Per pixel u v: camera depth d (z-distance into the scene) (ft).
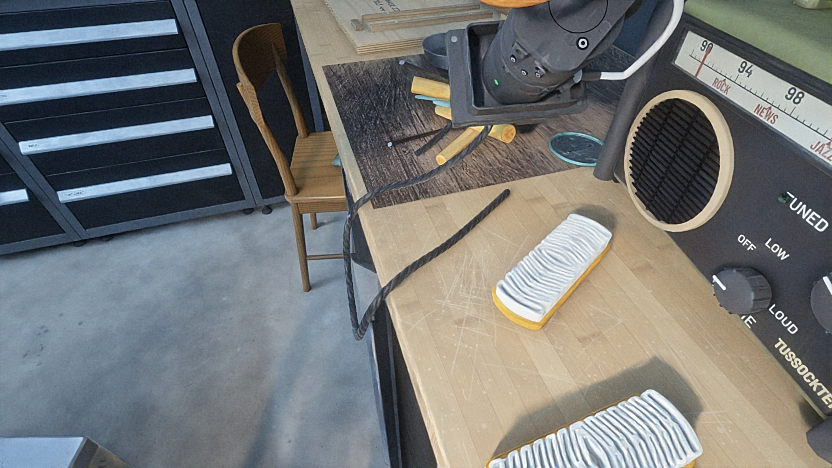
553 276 1.070
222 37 4.306
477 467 0.816
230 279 5.137
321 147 4.597
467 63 0.977
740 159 0.919
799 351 0.838
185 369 4.272
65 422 3.885
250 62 3.689
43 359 4.351
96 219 5.234
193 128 4.749
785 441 0.852
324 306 4.846
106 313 4.770
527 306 1.021
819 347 0.799
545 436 0.823
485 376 0.953
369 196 1.358
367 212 1.366
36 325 4.651
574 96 1.026
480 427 0.871
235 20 4.240
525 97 0.943
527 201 1.408
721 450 0.839
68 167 4.708
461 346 1.009
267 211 6.007
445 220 1.338
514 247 1.251
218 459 3.658
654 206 1.199
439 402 0.909
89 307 4.830
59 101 4.244
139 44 4.126
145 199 5.255
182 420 3.901
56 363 4.318
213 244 5.575
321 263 5.331
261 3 4.209
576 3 0.697
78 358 4.360
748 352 0.999
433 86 1.671
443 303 1.101
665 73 1.108
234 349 4.439
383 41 2.335
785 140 0.805
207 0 4.054
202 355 4.387
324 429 3.844
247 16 4.248
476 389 0.931
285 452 3.700
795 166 0.805
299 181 4.146
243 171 5.406
